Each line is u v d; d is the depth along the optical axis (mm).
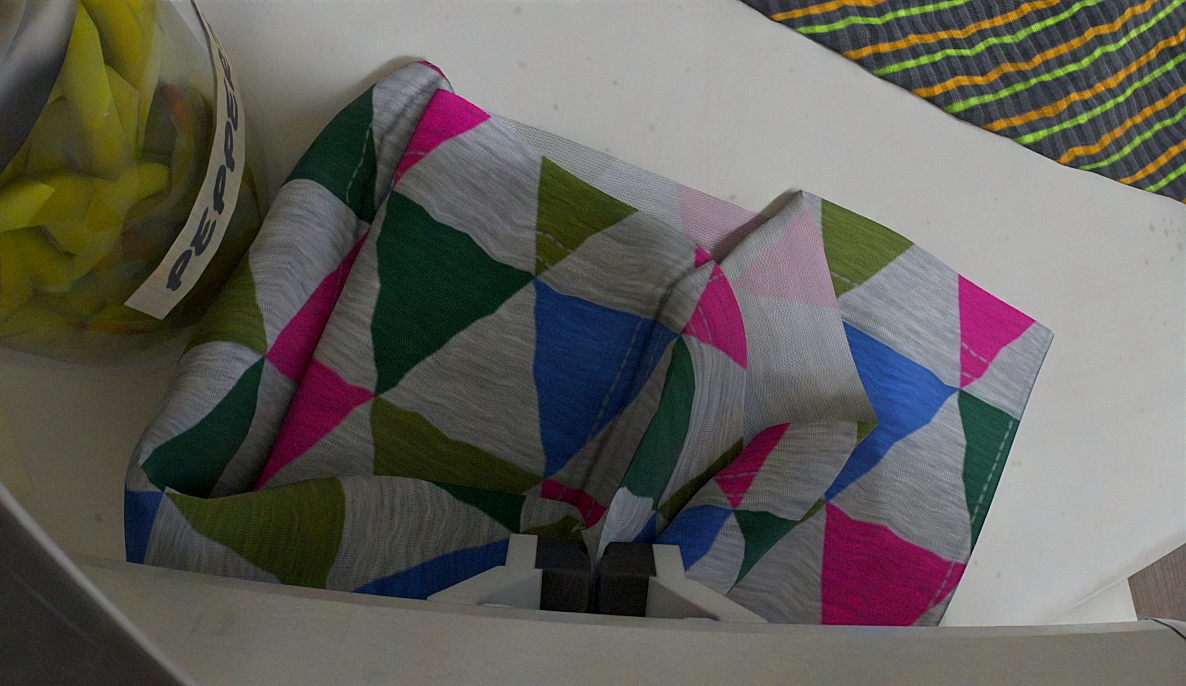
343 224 217
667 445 198
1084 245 249
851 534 228
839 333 234
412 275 214
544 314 223
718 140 243
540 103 241
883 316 236
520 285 225
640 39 245
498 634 132
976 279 245
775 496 210
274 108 236
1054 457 241
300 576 188
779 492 210
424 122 218
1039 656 132
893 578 225
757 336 229
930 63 246
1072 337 245
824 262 234
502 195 224
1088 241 249
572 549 184
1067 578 237
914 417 236
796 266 232
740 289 229
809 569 224
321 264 210
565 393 216
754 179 243
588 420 216
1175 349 247
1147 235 251
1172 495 242
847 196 244
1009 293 245
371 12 241
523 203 226
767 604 221
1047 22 246
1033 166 250
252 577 179
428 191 215
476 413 214
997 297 244
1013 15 248
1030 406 242
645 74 244
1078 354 245
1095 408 243
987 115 246
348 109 221
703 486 213
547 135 230
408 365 212
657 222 230
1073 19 245
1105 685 123
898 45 246
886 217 245
